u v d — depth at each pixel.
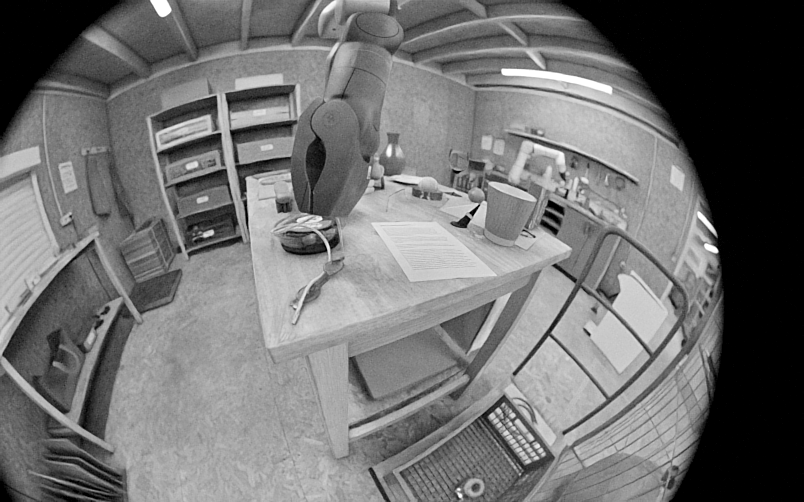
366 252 0.330
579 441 0.483
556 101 1.134
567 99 0.952
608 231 0.335
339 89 0.149
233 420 0.951
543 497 0.425
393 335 0.377
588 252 1.478
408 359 0.895
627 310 0.769
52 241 0.614
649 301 0.541
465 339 1.159
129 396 0.965
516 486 0.476
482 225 0.439
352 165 0.177
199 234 2.325
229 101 1.613
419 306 0.248
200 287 1.828
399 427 0.927
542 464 0.455
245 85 1.388
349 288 0.263
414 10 0.644
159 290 1.701
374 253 0.327
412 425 0.929
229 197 2.058
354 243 0.355
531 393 0.796
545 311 1.458
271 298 0.253
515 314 0.593
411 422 0.941
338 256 0.322
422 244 0.350
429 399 0.806
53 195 0.553
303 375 1.161
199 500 0.622
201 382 1.105
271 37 1.158
